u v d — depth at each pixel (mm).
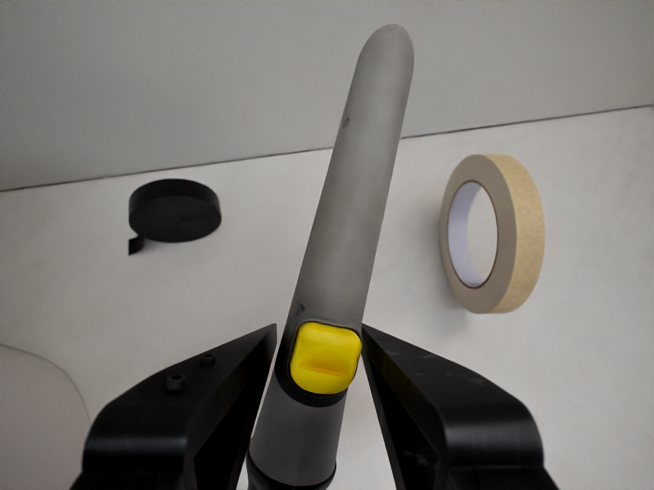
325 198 125
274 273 287
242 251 296
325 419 117
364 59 126
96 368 250
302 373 109
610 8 269
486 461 63
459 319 270
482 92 324
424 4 239
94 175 328
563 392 245
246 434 102
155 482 60
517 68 306
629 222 315
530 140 362
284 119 309
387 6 236
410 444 97
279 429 116
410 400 82
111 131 287
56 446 191
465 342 261
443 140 361
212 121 296
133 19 214
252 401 108
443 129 362
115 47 227
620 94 364
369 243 122
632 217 317
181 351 256
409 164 345
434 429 68
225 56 246
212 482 87
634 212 320
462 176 248
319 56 260
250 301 275
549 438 231
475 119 357
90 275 284
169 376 76
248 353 100
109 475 61
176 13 215
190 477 65
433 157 350
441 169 342
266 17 227
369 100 122
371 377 120
